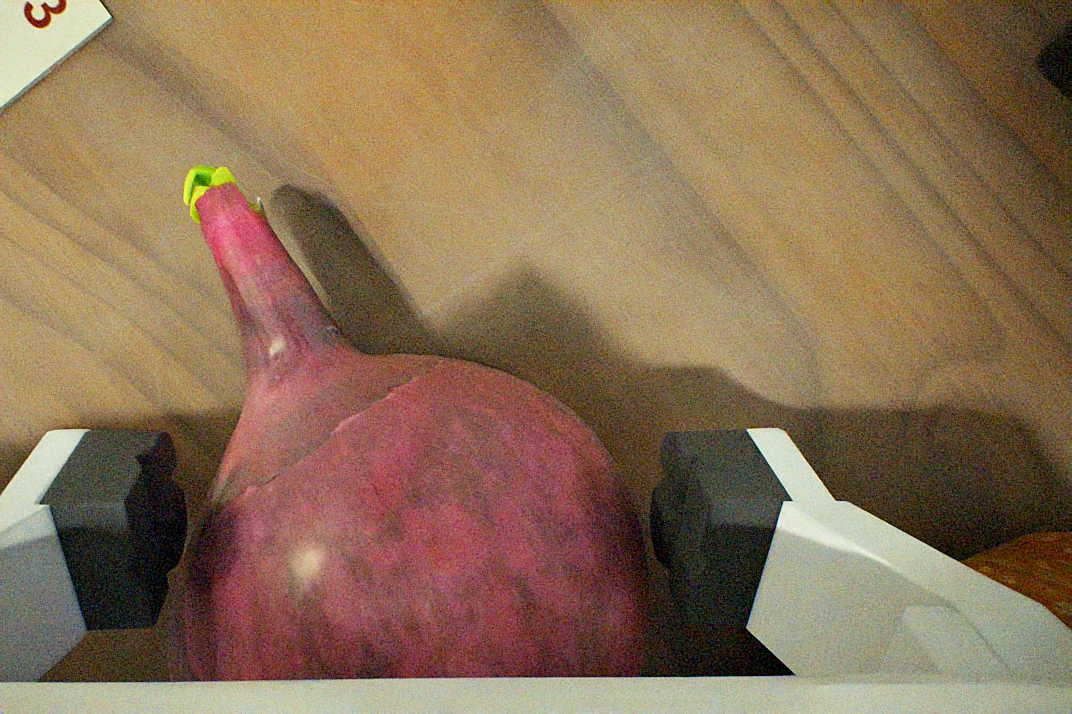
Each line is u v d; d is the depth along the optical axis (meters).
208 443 0.151
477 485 0.086
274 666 0.085
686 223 0.164
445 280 0.158
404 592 0.081
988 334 0.167
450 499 0.085
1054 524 0.165
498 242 0.160
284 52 0.159
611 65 0.165
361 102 0.160
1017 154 0.172
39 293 0.151
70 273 0.152
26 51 0.154
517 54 0.164
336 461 0.090
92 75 0.156
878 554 0.076
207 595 0.092
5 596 0.080
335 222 0.157
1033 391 0.167
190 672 0.094
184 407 0.151
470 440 0.090
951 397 0.165
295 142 0.158
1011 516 0.164
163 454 0.095
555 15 0.165
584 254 0.161
